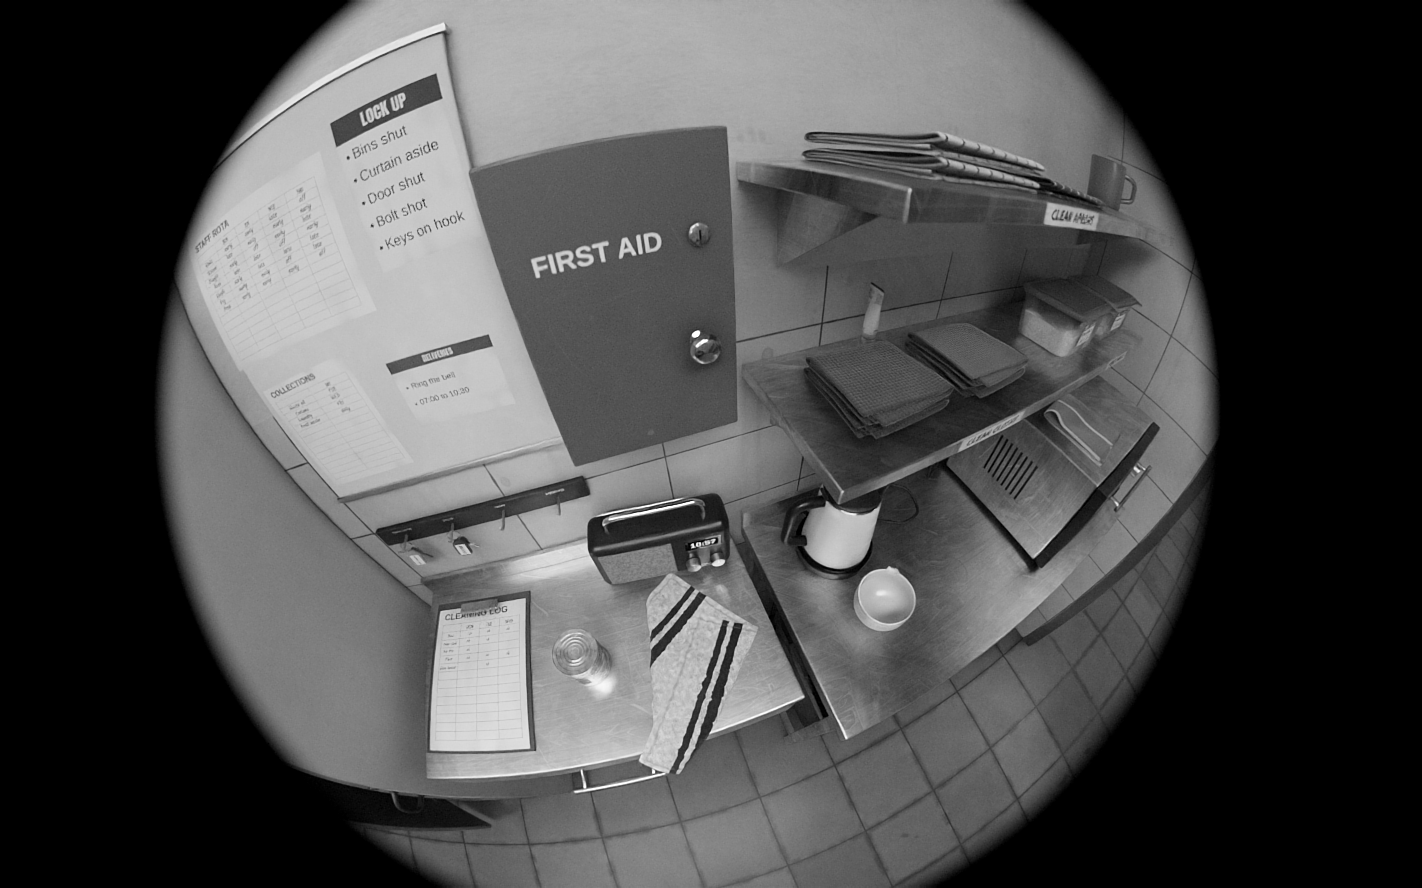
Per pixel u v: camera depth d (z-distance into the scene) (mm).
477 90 278
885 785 903
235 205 207
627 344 372
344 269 319
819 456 428
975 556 723
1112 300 504
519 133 321
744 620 632
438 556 663
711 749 1118
